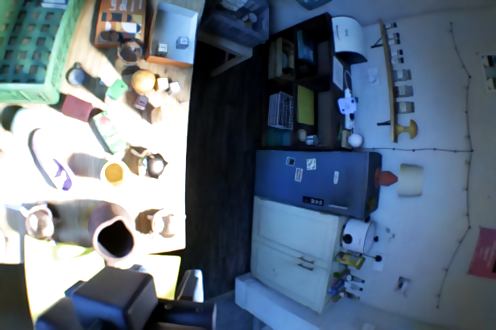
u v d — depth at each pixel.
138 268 0.137
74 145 0.428
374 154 1.158
